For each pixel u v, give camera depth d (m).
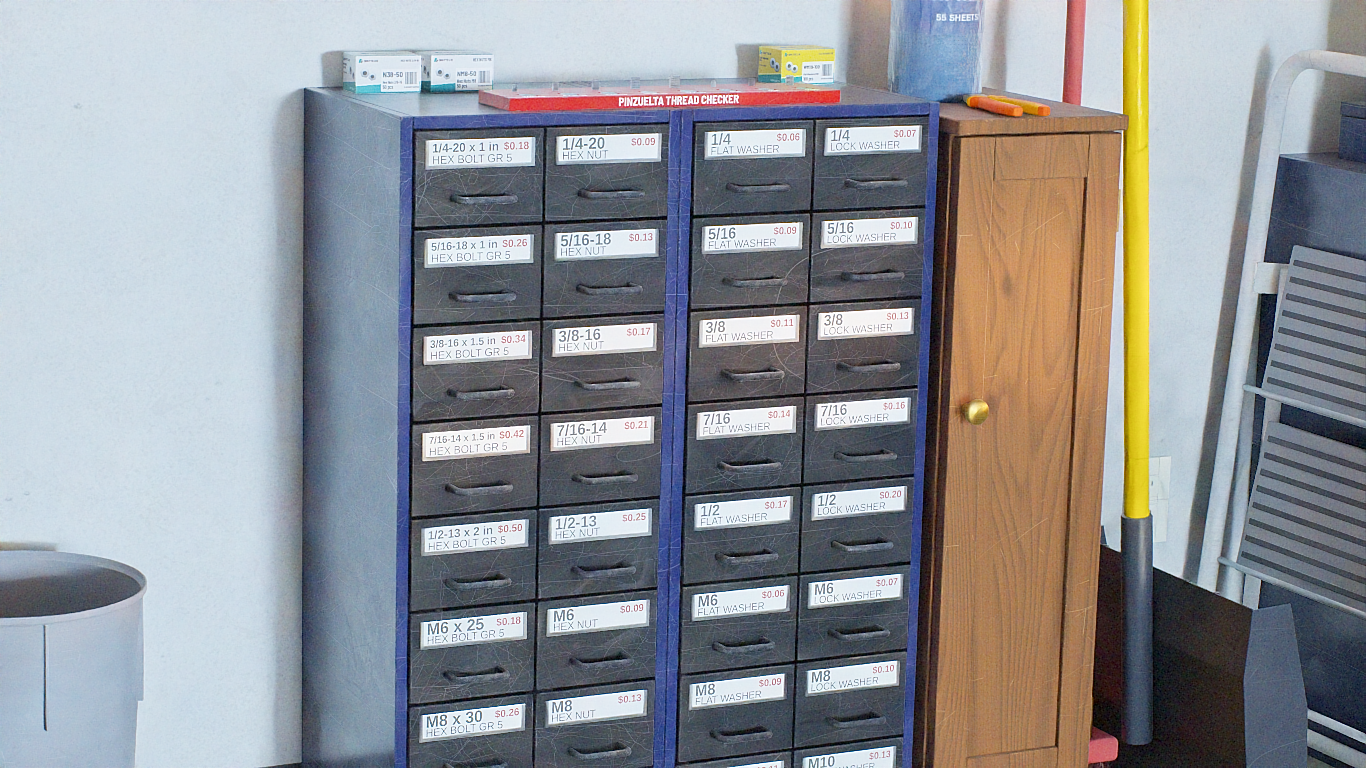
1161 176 4.118
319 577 3.631
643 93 3.471
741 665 3.620
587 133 3.410
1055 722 3.802
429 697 3.453
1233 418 4.177
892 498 3.667
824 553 3.642
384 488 3.428
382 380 3.412
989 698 3.753
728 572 3.590
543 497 3.469
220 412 3.606
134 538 3.589
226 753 3.688
